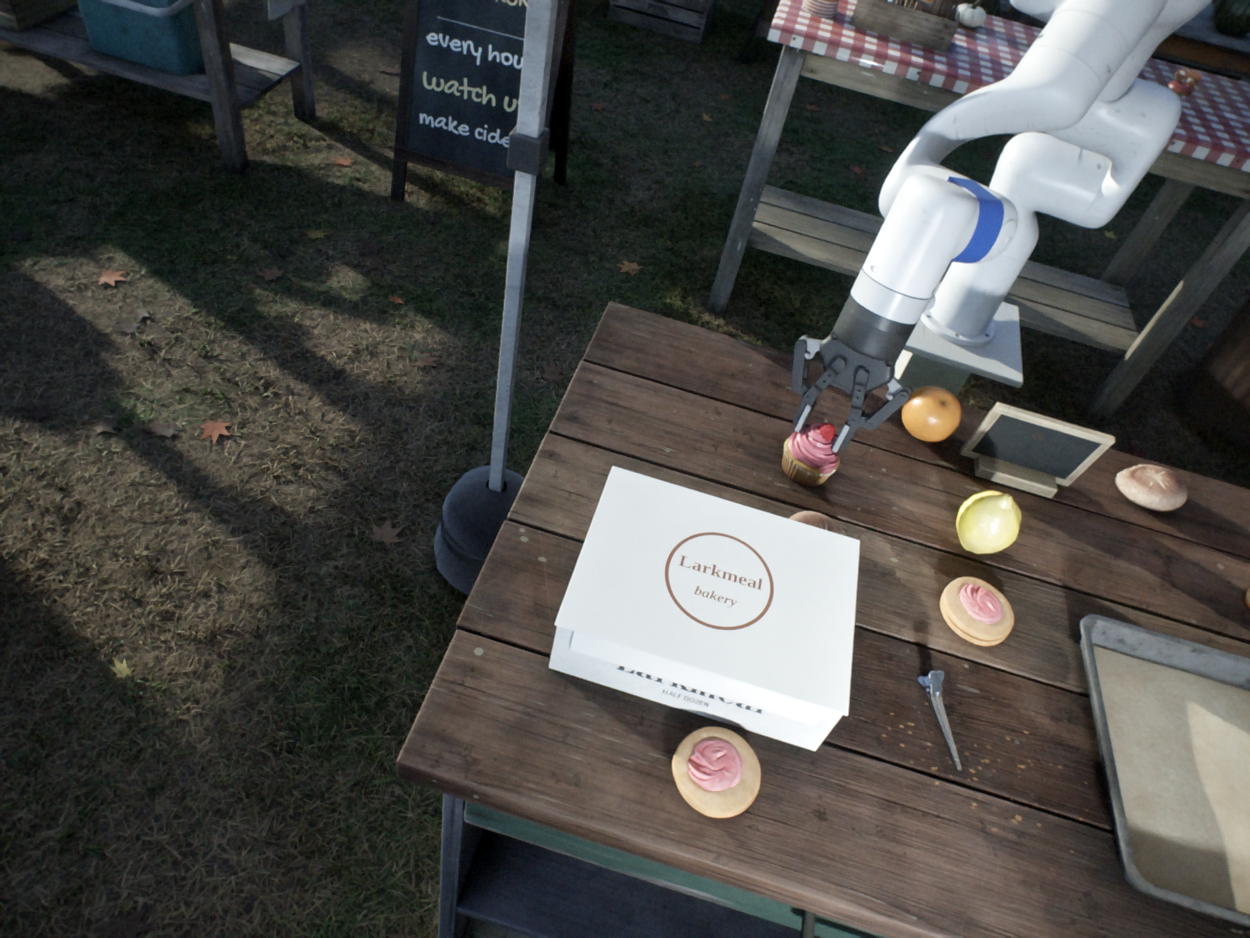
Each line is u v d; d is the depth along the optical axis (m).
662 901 1.105
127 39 2.758
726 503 0.844
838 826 0.719
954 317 1.331
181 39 2.726
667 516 0.819
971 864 0.716
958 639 0.877
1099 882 0.724
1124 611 0.943
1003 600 0.902
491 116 2.699
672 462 0.980
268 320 2.381
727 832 0.700
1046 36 0.850
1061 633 0.906
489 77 2.639
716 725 0.764
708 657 0.720
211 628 1.726
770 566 0.799
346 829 1.502
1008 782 0.775
